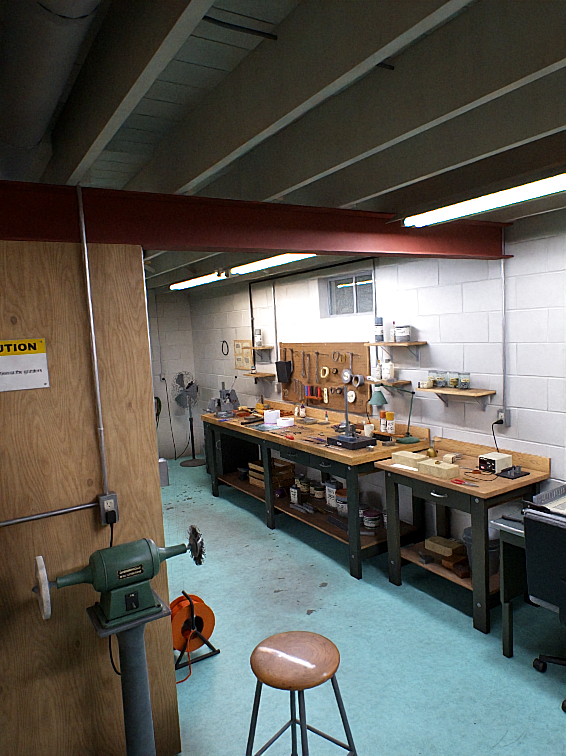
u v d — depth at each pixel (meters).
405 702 2.535
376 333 4.212
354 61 1.162
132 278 2.071
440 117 1.482
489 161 2.279
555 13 1.185
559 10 1.177
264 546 4.440
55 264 1.925
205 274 4.700
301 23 1.309
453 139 1.937
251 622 3.300
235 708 2.558
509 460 3.261
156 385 7.548
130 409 2.096
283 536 4.630
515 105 1.720
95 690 2.087
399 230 2.850
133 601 1.863
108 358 2.041
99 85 1.416
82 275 1.975
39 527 1.947
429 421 3.986
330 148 1.901
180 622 2.895
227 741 2.355
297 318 5.368
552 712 2.420
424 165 2.064
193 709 2.567
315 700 2.582
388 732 2.356
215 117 1.750
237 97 1.614
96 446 2.036
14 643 1.925
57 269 1.929
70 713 2.042
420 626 3.157
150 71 1.131
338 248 2.647
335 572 3.904
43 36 1.044
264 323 5.945
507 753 2.208
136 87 1.200
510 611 2.798
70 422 1.982
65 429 1.974
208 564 4.156
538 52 1.227
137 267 2.079
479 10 1.344
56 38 1.049
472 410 3.641
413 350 4.054
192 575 3.983
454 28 1.412
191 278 4.976
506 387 3.397
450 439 3.812
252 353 6.255
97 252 1.998
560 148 2.016
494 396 3.480
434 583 3.661
